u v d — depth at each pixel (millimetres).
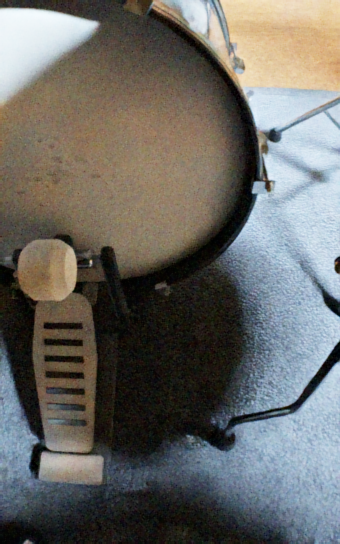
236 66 620
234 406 545
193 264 591
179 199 508
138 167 465
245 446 510
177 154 450
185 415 539
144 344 607
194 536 441
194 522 452
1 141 427
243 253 706
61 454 487
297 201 782
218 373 576
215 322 627
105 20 322
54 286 337
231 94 387
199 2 456
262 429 523
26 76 363
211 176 477
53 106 394
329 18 1467
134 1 282
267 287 663
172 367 583
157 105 398
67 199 505
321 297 648
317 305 639
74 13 315
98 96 387
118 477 488
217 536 440
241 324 623
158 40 339
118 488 479
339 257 176
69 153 446
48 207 516
